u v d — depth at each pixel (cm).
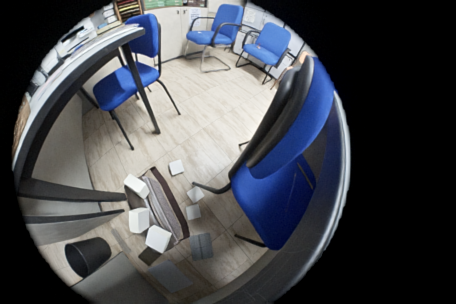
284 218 26.8
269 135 13.9
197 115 94.5
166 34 87.8
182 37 100.6
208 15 75.1
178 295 47.1
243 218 66.6
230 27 64.2
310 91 5.2
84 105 97.1
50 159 31.8
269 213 28.3
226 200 71.7
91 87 91.8
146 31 31.8
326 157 7.2
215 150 83.6
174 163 77.0
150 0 38.5
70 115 60.7
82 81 20.3
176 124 92.3
